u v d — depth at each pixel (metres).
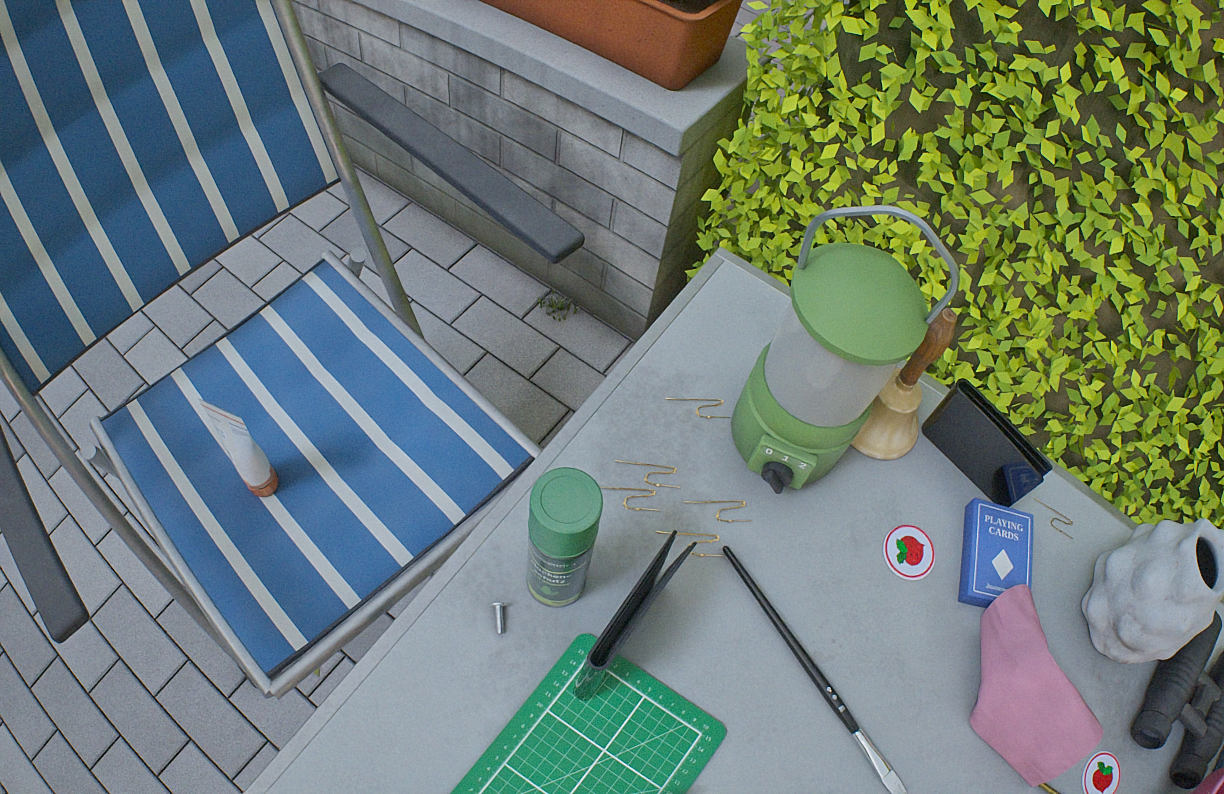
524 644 0.568
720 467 0.657
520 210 0.801
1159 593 0.485
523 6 1.190
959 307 1.170
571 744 0.528
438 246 1.670
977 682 0.568
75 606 0.544
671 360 0.709
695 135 1.145
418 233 1.686
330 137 0.947
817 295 0.500
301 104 0.910
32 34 0.642
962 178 0.973
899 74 0.900
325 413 0.948
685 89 1.149
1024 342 1.034
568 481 0.476
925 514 0.647
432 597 0.580
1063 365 1.008
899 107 1.002
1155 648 0.498
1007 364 1.158
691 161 1.198
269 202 0.935
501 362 1.532
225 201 0.895
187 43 0.785
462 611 0.577
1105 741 0.537
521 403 1.486
